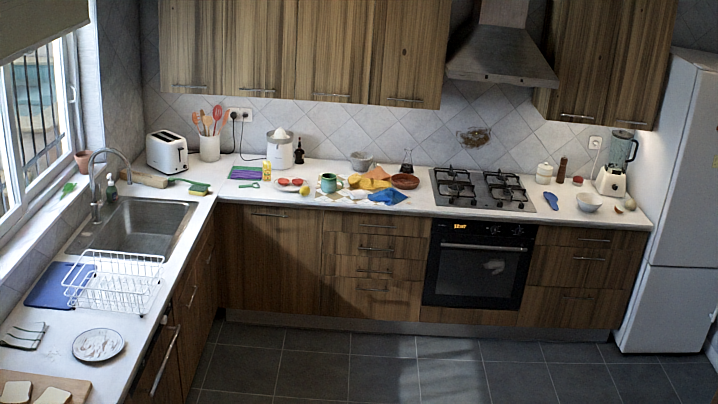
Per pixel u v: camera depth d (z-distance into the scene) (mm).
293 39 3276
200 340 3287
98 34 2980
